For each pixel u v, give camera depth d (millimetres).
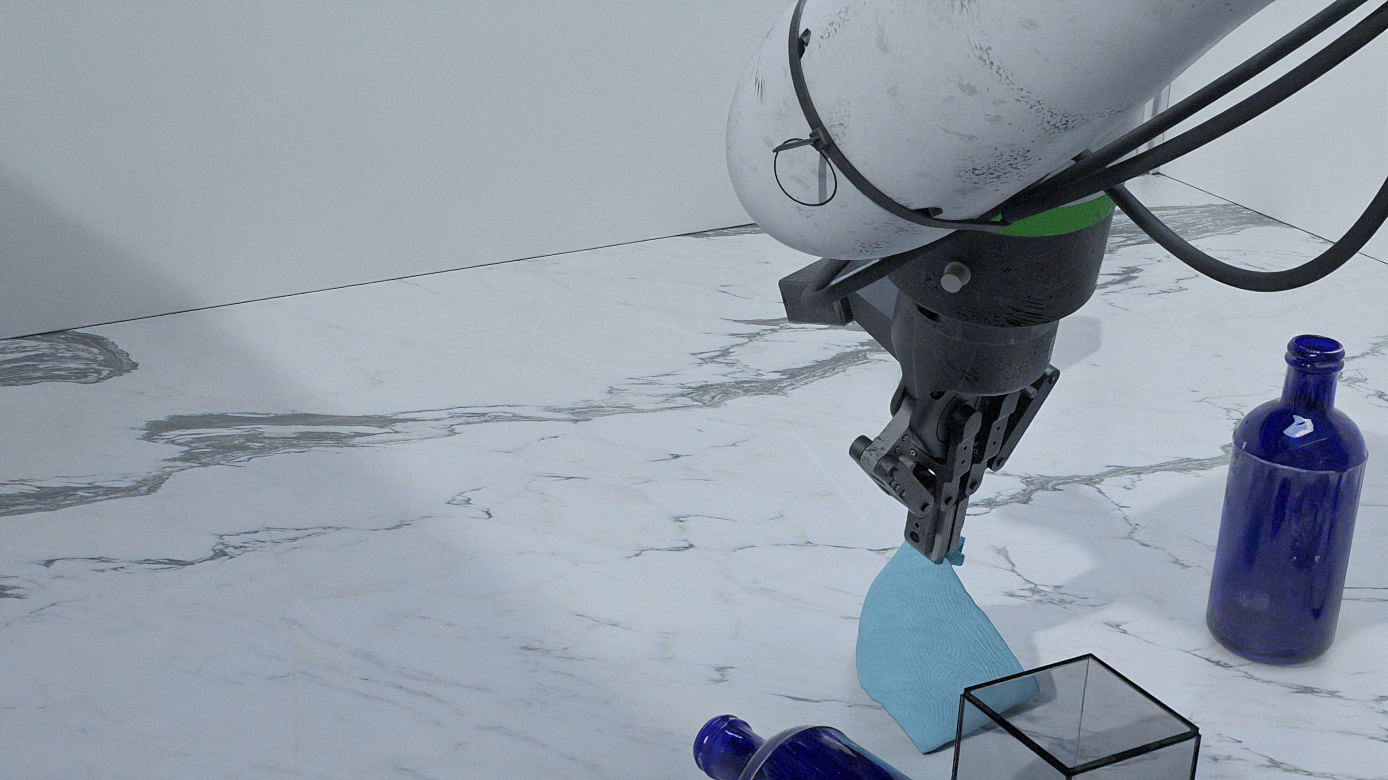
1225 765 1094
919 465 1069
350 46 1597
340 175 1629
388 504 1323
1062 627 1219
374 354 1542
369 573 1240
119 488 1326
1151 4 683
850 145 765
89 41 1493
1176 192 1989
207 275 1601
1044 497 1375
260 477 1349
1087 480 1401
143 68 1520
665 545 1289
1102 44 698
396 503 1325
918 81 734
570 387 1504
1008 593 1253
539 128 1705
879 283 1057
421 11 1617
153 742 1068
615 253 1764
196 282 1598
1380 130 1811
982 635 1101
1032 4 698
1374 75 1806
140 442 1389
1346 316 1706
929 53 727
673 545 1290
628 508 1333
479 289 1673
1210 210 1943
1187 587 1270
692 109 1775
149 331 1563
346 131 1619
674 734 1097
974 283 941
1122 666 1181
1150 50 700
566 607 1214
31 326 1543
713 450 1418
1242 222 1915
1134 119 910
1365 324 1691
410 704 1112
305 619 1188
